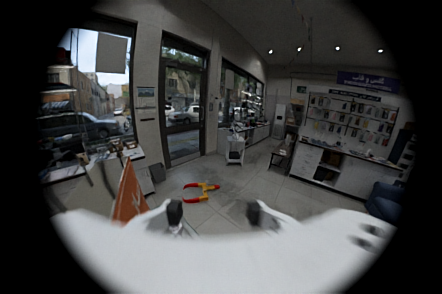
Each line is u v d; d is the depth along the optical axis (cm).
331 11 95.9
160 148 181.3
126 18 73.4
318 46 216.7
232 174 215.3
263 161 276.9
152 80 137.7
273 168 243.0
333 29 134.8
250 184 186.9
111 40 76.8
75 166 65.0
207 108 246.8
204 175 205.4
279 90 465.8
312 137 206.6
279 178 204.2
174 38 140.2
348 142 154.0
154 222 5.6
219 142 300.3
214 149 305.5
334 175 158.5
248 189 174.0
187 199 142.5
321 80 330.8
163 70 150.8
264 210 7.2
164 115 179.2
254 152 332.5
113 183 20.0
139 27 90.4
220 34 201.0
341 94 144.8
